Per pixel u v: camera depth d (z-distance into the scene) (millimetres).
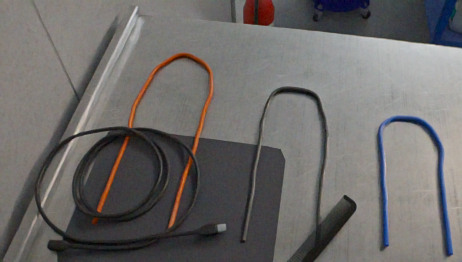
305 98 622
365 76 648
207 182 538
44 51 540
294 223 507
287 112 607
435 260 477
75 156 566
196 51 683
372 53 678
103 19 694
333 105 614
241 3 2142
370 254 483
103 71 635
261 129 582
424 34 1998
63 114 607
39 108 545
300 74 651
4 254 503
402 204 520
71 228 502
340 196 527
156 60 672
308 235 498
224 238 494
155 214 513
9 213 506
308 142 576
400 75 649
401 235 496
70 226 504
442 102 616
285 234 499
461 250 484
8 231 507
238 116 603
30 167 540
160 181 540
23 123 515
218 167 551
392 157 560
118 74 655
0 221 490
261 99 622
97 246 483
